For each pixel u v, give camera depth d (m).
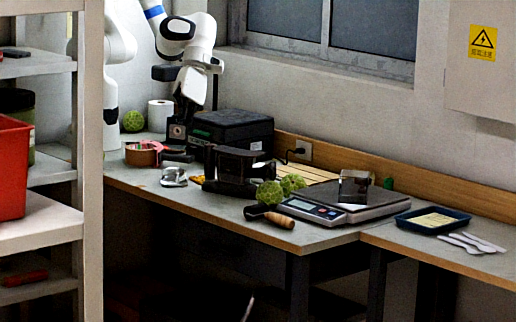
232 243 3.091
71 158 3.498
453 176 3.256
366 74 3.584
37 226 1.736
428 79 3.298
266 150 3.710
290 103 3.740
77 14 3.368
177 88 3.459
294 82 3.713
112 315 3.875
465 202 3.222
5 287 3.469
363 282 3.607
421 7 3.278
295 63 3.742
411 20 3.460
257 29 4.011
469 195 3.208
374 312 3.054
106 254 4.157
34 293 3.465
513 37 2.887
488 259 2.816
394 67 3.527
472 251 2.867
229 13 4.047
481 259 2.814
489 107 2.976
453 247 2.903
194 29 3.519
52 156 3.689
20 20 3.649
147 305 3.652
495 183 3.170
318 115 3.653
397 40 3.513
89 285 1.796
